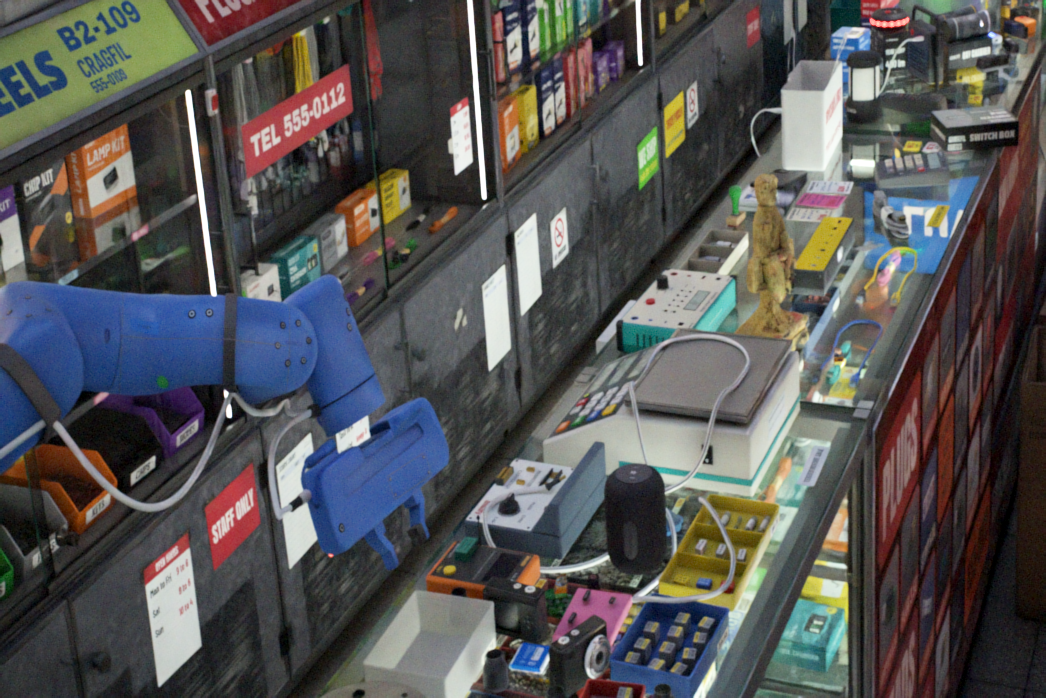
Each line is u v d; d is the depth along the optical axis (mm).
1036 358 3847
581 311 5152
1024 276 4122
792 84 3487
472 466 4479
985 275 3393
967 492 3366
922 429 2809
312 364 1668
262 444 3497
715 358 2364
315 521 1713
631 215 5515
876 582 2530
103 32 3054
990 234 3419
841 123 3548
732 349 2385
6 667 2797
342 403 1734
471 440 4463
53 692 2916
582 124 5110
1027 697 3530
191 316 1611
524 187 4708
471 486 4575
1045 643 3695
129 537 3110
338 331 1733
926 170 3247
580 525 2170
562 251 4970
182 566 3252
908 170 3269
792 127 3379
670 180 5865
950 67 3939
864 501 2446
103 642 3038
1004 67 3871
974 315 3290
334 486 1707
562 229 4958
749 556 2095
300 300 1725
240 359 1617
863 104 3618
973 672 3624
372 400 1747
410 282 4107
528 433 4829
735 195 3131
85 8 3049
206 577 3334
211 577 3351
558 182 4907
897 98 3688
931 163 3274
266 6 3460
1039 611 3759
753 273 2534
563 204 4955
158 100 3108
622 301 5642
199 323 1610
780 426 2334
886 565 2598
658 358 2377
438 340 4236
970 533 3458
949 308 2995
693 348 2400
